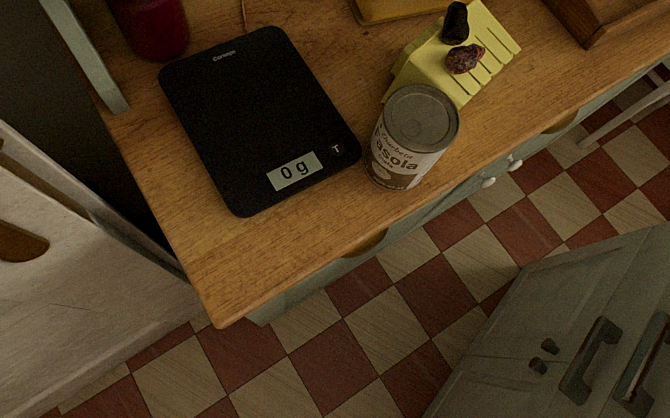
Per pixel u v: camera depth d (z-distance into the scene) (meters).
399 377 1.242
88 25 0.520
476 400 1.007
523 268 1.377
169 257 0.750
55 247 0.426
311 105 0.490
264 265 0.440
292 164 0.462
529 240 1.425
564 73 0.562
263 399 1.190
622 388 0.595
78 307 0.608
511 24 0.583
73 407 1.143
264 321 1.029
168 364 1.199
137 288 0.696
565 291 1.024
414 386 1.237
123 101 0.470
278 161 0.462
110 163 0.935
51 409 1.137
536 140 0.960
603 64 0.574
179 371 1.195
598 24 0.546
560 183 1.510
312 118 0.484
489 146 0.513
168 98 0.476
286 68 0.504
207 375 1.198
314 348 1.248
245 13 0.548
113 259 0.538
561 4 0.577
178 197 0.457
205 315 1.252
